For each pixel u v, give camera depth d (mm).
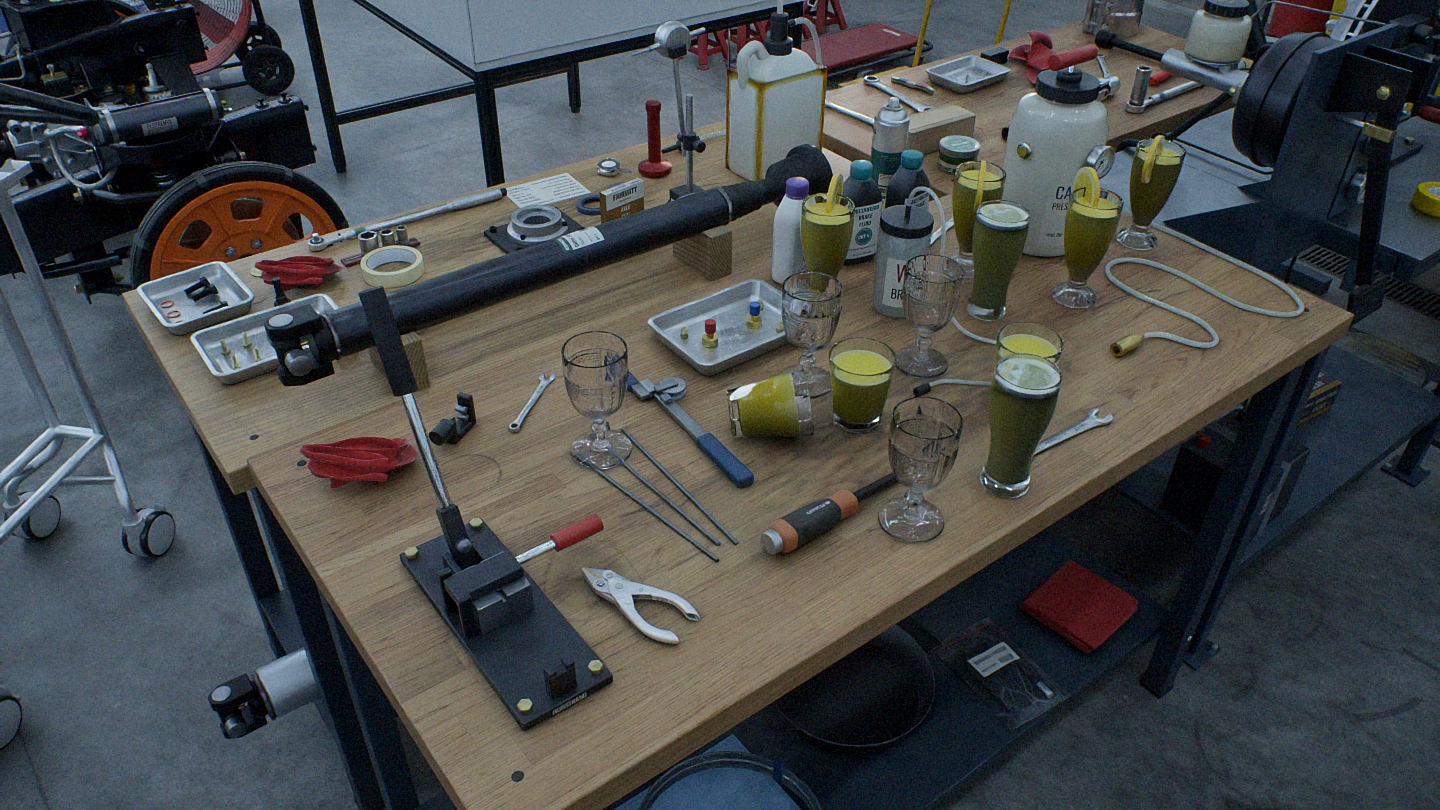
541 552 1121
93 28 3662
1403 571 2455
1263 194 2063
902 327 1583
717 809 1748
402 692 1046
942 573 1188
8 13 3581
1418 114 2126
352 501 1263
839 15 5371
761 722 1886
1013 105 2418
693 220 1719
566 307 1706
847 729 1871
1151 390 1467
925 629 1984
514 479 1299
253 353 1583
